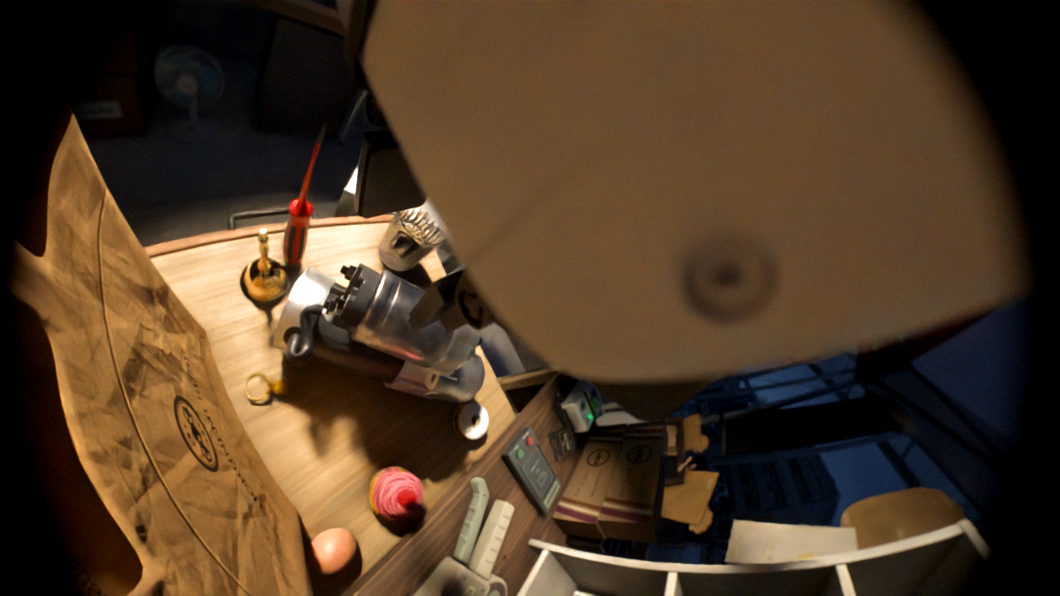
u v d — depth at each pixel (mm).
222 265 160
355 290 164
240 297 174
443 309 69
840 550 119
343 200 423
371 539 205
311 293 177
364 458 241
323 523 176
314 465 194
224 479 66
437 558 233
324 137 905
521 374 738
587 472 494
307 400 212
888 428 363
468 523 264
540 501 378
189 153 374
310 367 225
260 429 163
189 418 59
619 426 598
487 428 404
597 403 544
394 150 58
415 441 300
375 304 161
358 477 227
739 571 154
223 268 161
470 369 306
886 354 494
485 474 341
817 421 648
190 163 384
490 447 384
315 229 261
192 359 89
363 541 198
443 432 338
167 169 311
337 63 576
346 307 153
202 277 141
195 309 132
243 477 91
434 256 426
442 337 202
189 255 129
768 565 139
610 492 409
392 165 64
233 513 56
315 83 600
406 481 226
